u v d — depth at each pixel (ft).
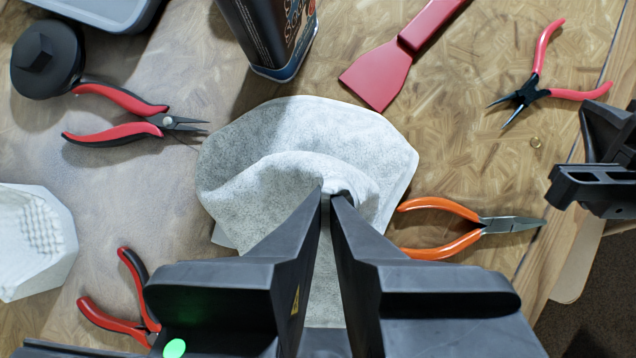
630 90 0.684
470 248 0.697
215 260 0.189
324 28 0.765
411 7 0.749
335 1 0.767
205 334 0.188
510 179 0.699
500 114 0.711
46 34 0.754
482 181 0.705
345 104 0.730
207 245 0.753
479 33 0.729
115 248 0.775
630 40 0.691
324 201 0.362
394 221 0.717
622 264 3.292
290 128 0.710
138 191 0.780
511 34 0.721
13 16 0.865
